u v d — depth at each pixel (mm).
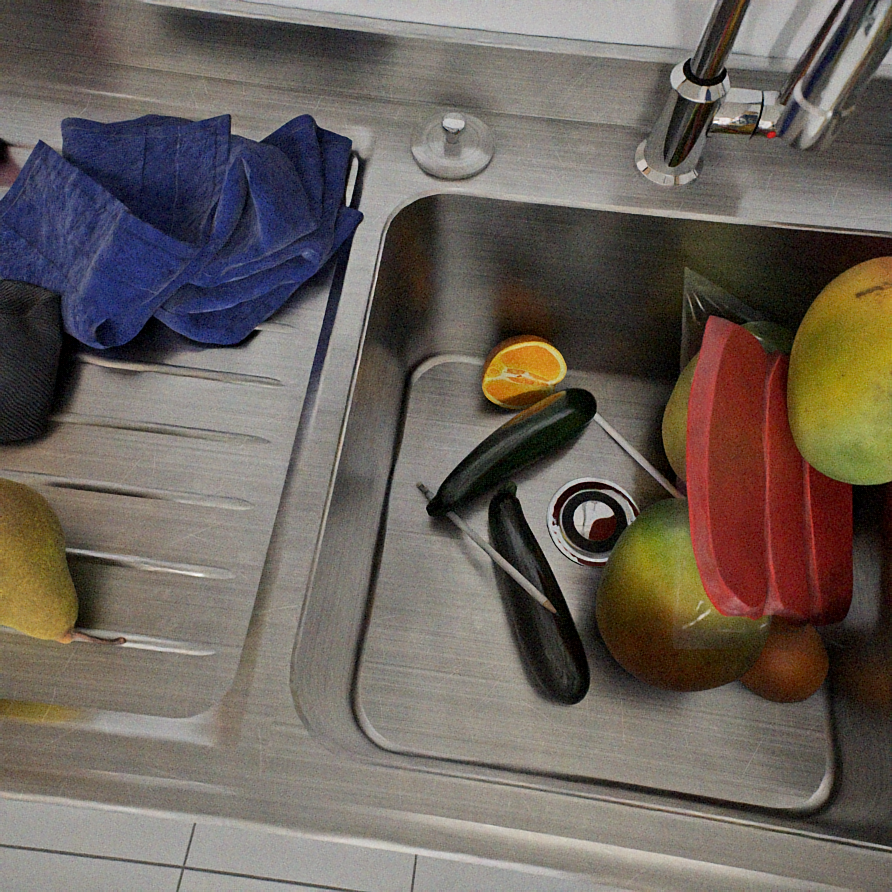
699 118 531
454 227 616
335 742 442
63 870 1098
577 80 581
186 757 407
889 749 557
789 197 582
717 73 512
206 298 515
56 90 619
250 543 465
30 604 407
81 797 398
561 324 709
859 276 504
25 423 484
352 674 626
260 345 526
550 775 607
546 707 631
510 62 575
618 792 520
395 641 652
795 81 515
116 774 404
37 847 1110
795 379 529
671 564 546
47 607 413
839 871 391
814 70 304
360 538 594
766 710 634
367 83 609
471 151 589
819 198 582
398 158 595
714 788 608
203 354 522
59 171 539
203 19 581
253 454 491
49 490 478
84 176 531
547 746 618
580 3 546
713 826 398
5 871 1098
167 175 552
